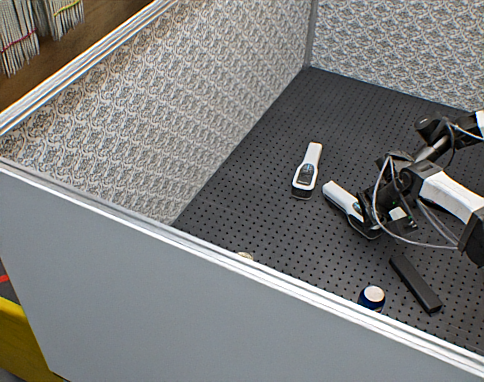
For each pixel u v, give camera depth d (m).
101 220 0.781
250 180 1.812
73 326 1.092
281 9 1.831
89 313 1.014
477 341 1.425
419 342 0.643
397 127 2.011
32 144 1.006
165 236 0.745
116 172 1.294
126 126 1.260
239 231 1.669
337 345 0.708
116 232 0.783
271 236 1.652
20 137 0.972
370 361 0.697
